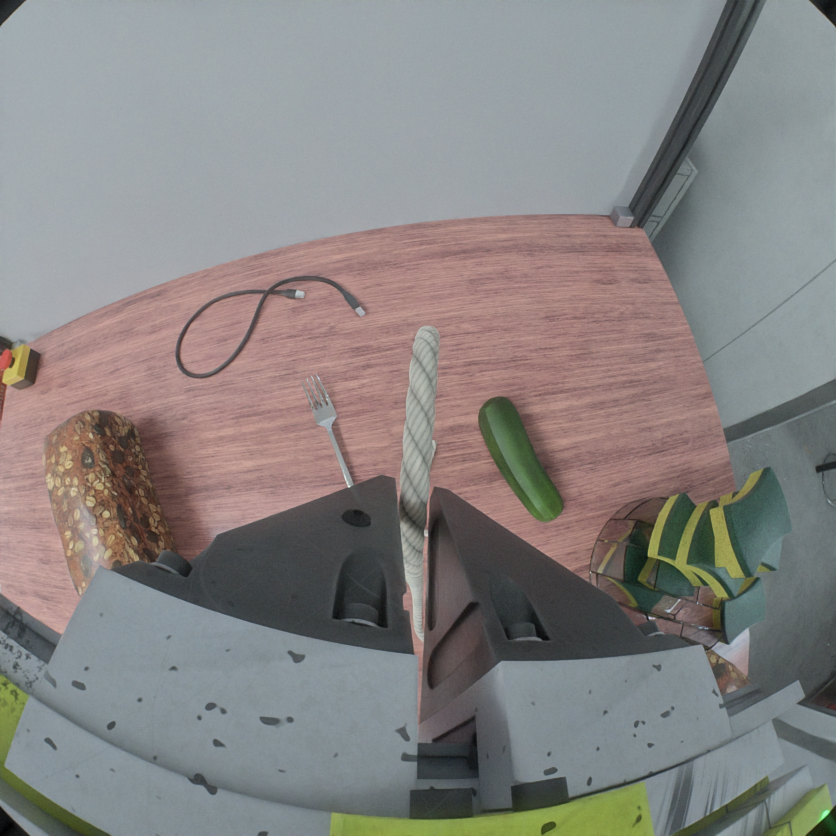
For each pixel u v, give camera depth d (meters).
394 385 0.469
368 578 0.060
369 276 0.513
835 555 1.117
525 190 0.488
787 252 0.516
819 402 0.501
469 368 0.472
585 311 0.491
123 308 0.525
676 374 0.463
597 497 0.425
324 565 0.057
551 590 0.065
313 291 0.510
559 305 0.494
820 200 0.372
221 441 0.456
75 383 0.491
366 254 0.524
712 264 0.789
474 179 0.462
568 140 0.394
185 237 0.455
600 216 0.541
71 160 0.253
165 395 0.477
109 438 0.376
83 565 0.299
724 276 0.754
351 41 0.246
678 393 0.456
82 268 0.425
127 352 0.500
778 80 0.315
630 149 0.399
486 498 0.430
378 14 0.219
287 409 0.465
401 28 0.238
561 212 0.537
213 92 0.261
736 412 0.799
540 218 0.538
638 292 0.499
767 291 0.613
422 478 0.093
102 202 0.335
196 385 0.478
